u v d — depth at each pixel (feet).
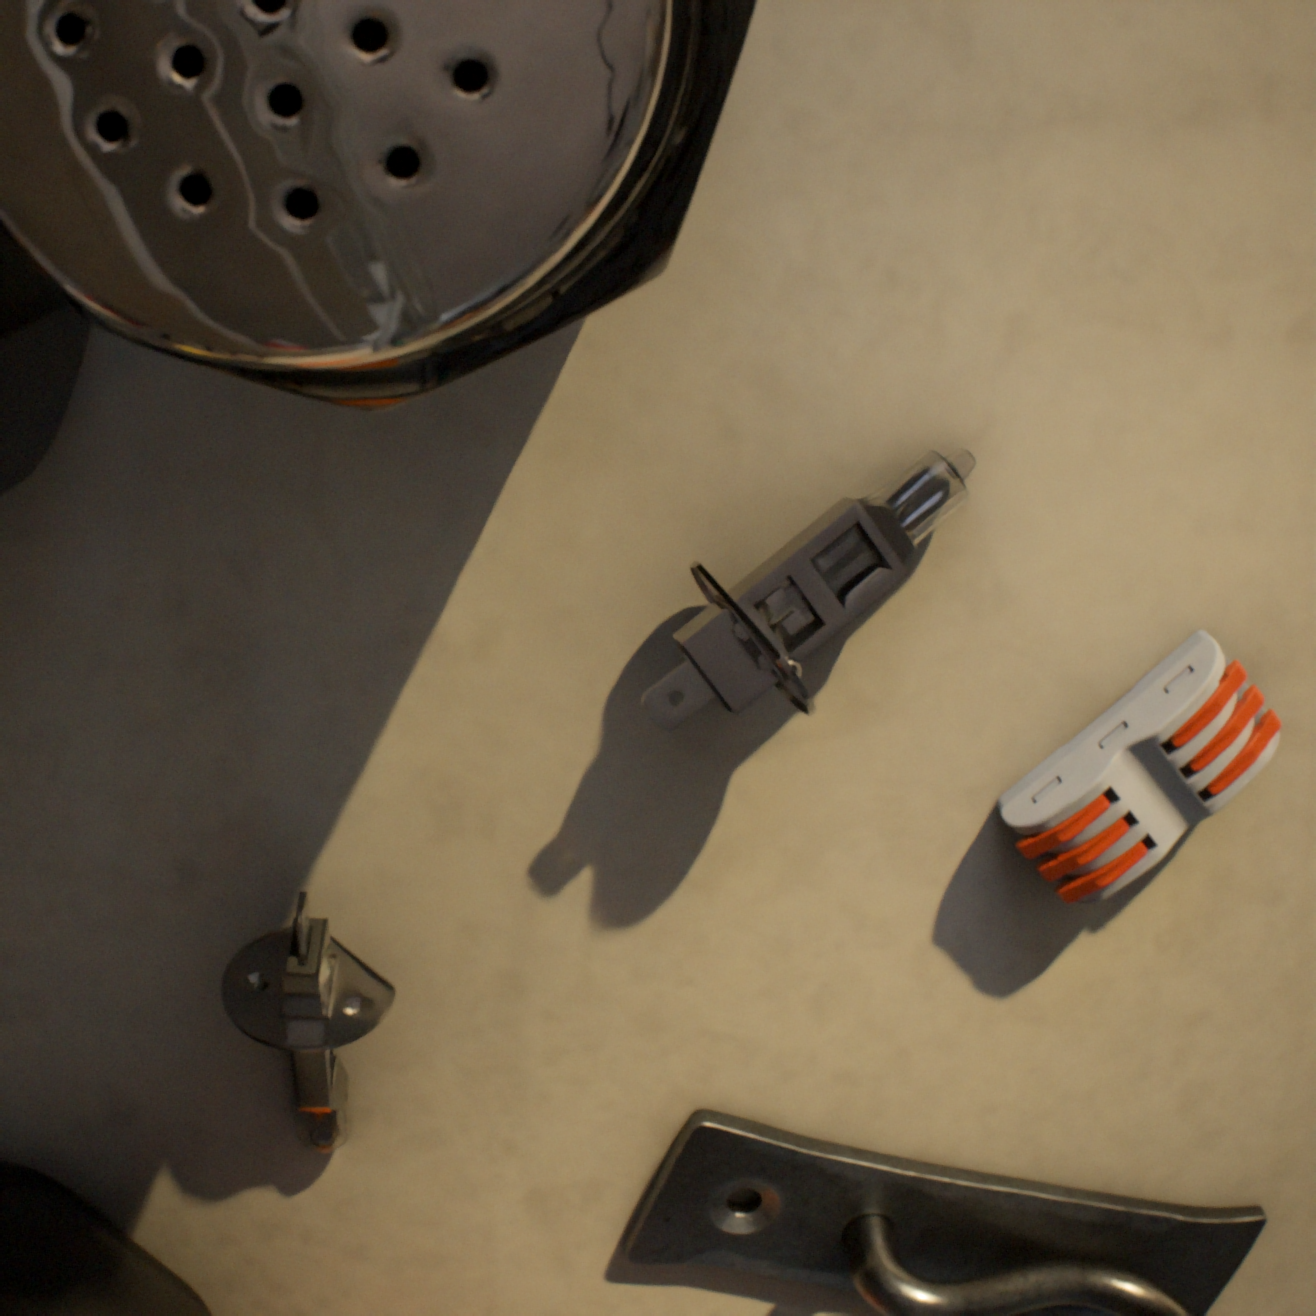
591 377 0.707
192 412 0.724
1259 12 0.638
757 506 0.718
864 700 0.740
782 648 0.687
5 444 0.638
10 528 0.746
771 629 0.699
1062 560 0.715
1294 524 0.701
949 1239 0.807
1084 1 0.645
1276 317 0.676
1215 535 0.706
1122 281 0.678
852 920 0.772
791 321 0.694
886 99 0.665
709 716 0.747
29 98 0.277
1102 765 0.703
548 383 0.709
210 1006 0.810
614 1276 0.845
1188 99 0.653
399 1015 0.804
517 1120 0.817
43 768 0.779
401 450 0.722
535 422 0.715
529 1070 0.808
